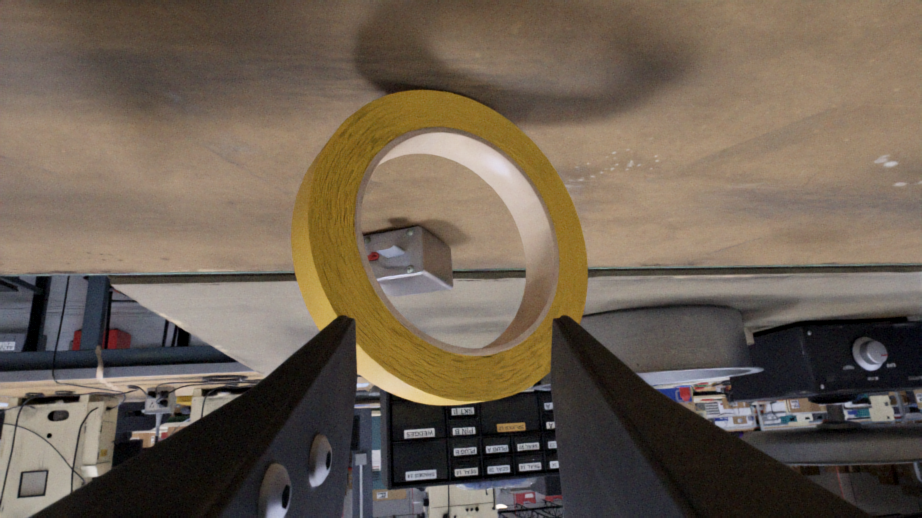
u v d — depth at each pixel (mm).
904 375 825
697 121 243
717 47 194
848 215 379
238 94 203
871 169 305
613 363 74
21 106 201
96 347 2039
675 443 55
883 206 365
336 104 213
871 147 279
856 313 807
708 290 587
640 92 218
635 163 279
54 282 3488
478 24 175
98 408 2480
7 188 262
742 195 331
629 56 196
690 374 840
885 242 450
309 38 176
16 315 4247
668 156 274
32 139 223
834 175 310
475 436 963
